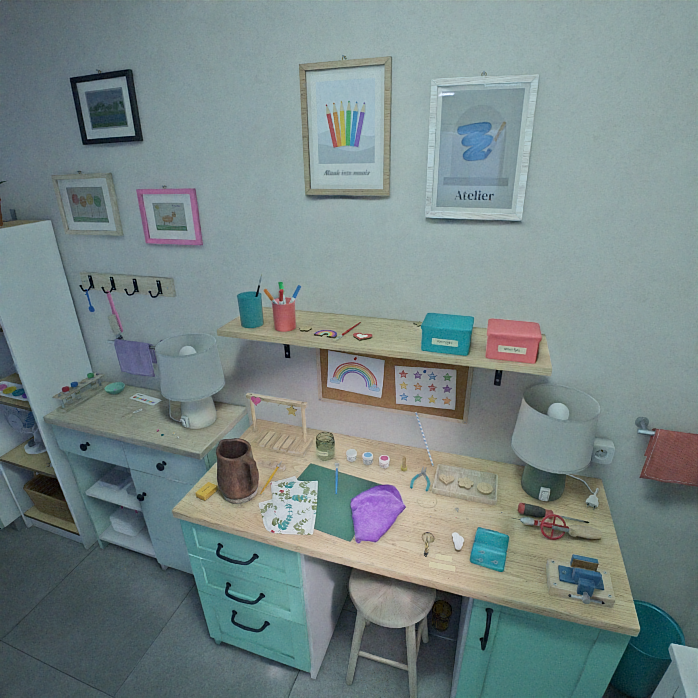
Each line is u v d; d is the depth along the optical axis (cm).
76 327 192.7
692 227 109.3
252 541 131.1
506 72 108.9
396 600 137.7
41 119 158.7
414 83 116.6
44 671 157.8
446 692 151.6
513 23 104.2
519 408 144.9
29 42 147.4
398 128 122.4
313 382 167.3
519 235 123.7
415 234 133.0
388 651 165.8
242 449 139.9
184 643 169.2
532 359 113.1
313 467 152.3
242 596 145.6
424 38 111.5
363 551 119.8
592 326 127.2
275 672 159.1
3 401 183.3
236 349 172.8
